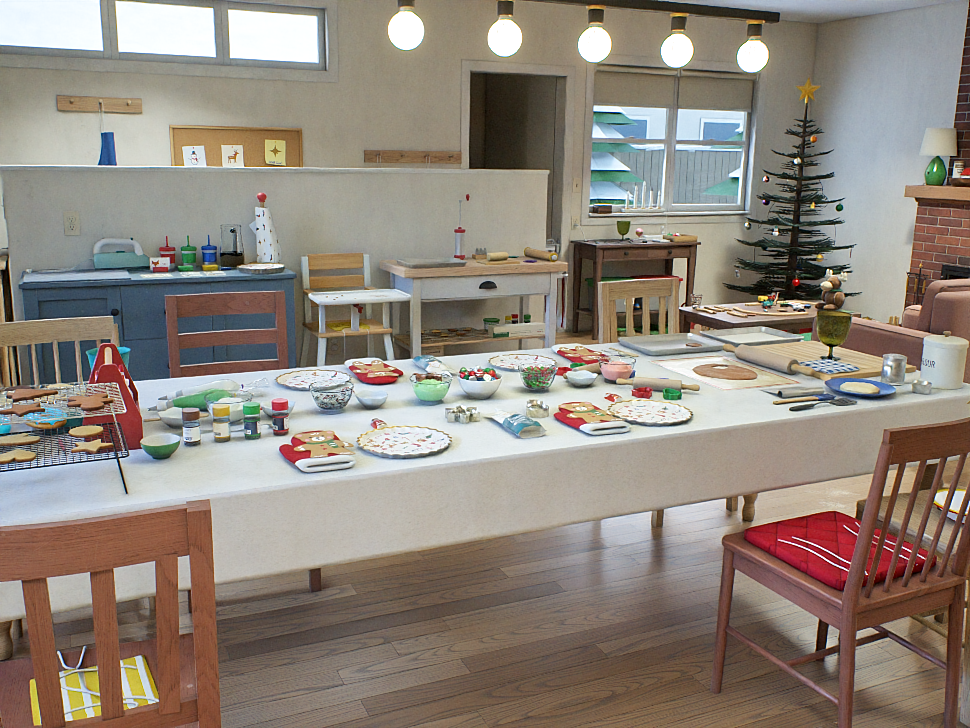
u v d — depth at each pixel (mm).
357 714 2399
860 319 4932
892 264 7503
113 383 1998
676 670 2630
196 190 4581
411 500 2041
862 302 7819
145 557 1352
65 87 5743
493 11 6791
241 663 2628
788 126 8135
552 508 2203
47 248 4358
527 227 5384
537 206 5383
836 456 2564
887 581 2130
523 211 5352
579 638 2795
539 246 5443
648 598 3055
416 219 5091
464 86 6811
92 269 4430
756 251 8277
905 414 2646
